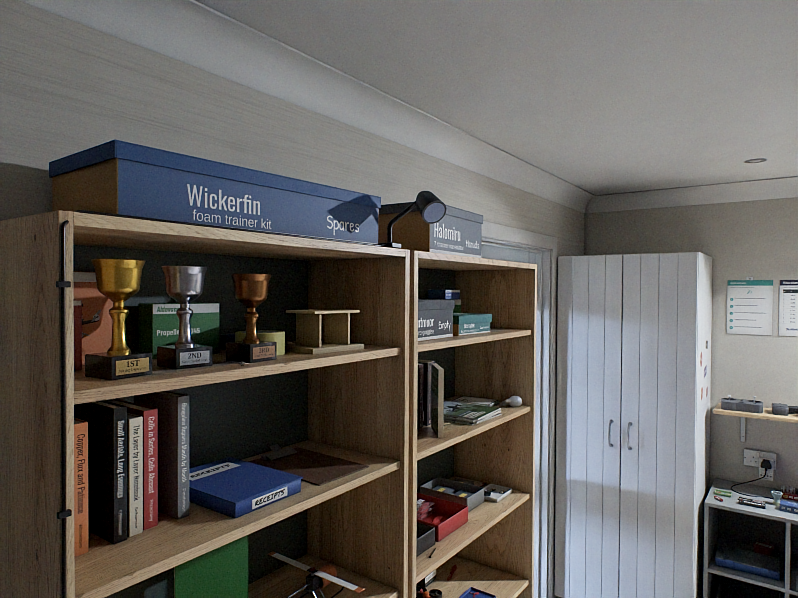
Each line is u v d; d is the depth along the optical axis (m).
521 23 1.239
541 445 3.102
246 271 1.370
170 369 0.952
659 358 2.795
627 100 1.732
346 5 1.166
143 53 1.156
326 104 1.592
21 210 0.979
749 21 1.224
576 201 3.363
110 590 0.788
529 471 2.030
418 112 1.839
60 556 0.722
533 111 1.842
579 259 3.027
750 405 2.863
